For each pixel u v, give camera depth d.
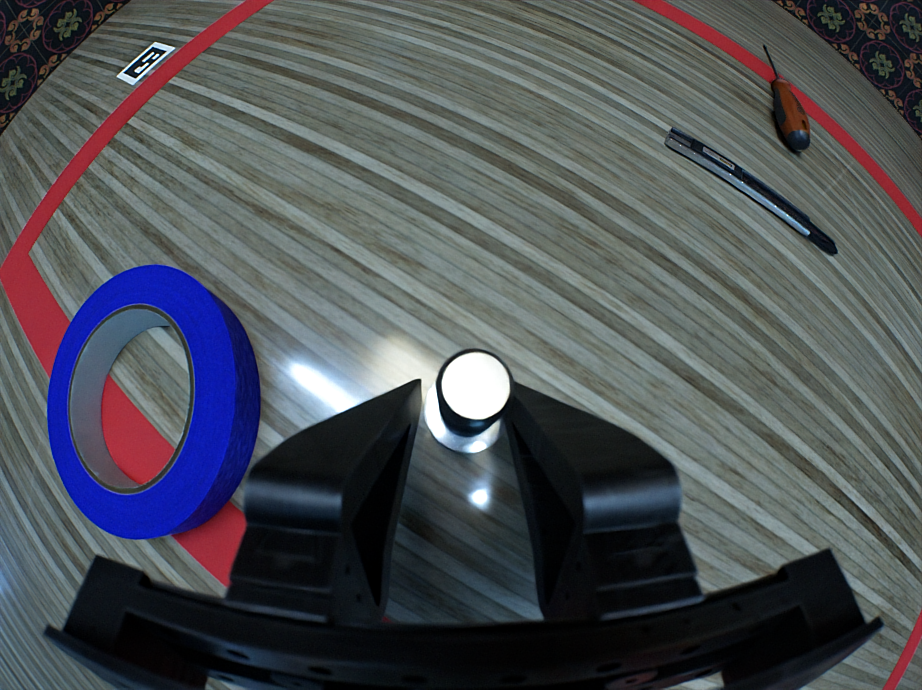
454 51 0.222
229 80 0.215
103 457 0.149
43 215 0.189
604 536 0.069
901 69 0.226
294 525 0.069
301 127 0.203
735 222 0.199
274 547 0.066
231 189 0.192
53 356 0.166
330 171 0.196
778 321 0.186
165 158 0.198
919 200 0.234
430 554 0.156
